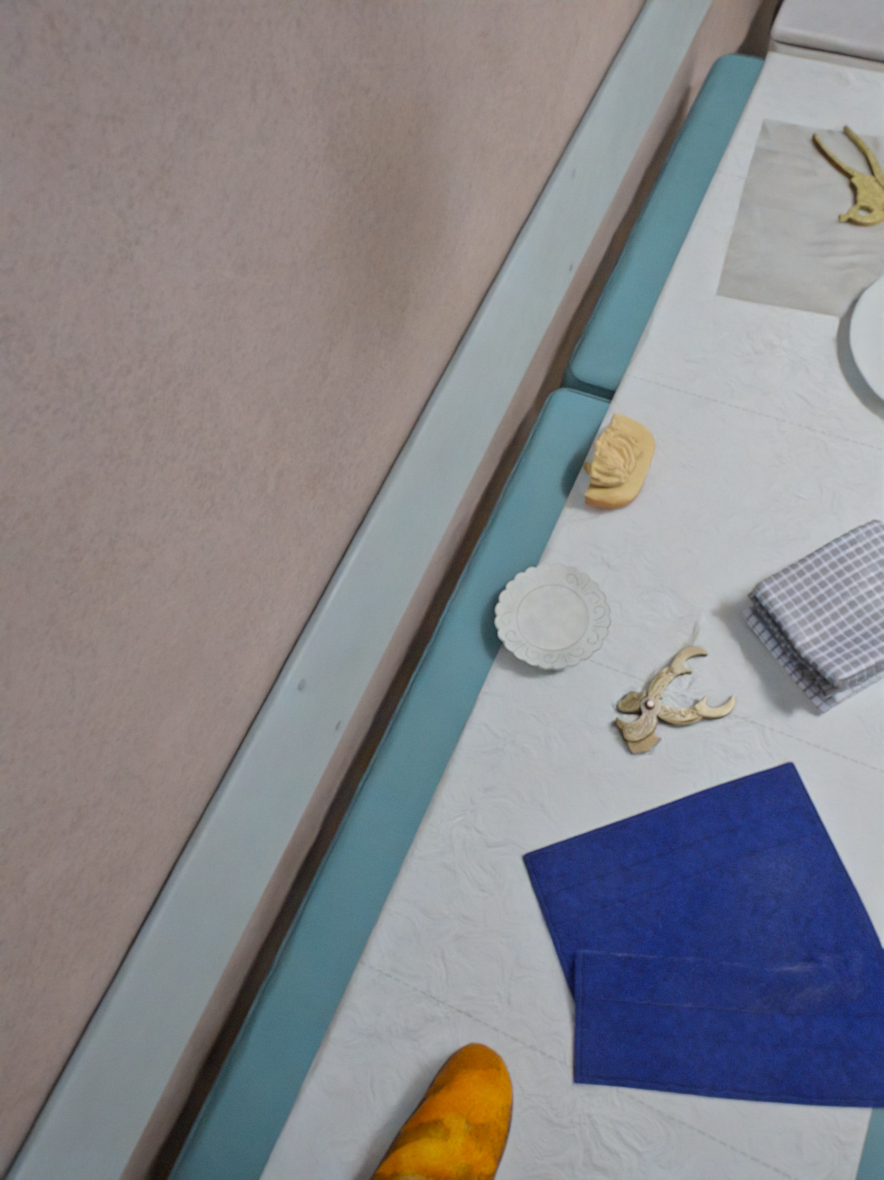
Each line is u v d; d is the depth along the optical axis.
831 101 1.275
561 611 0.970
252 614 0.632
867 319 1.091
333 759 0.926
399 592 0.896
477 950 0.851
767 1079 0.783
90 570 0.446
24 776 0.455
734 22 1.591
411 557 0.892
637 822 0.883
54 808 0.489
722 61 1.336
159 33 0.365
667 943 0.835
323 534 0.698
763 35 1.988
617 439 1.018
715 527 1.013
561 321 1.177
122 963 0.630
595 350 1.134
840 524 1.000
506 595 0.976
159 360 0.438
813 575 0.911
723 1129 0.773
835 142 1.241
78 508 0.421
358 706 0.942
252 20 0.414
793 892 0.843
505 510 1.048
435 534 0.942
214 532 0.544
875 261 1.148
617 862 0.869
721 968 0.809
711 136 1.271
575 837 0.883
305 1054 0.828
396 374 0.722
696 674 0.944
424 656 0.985
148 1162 0.833
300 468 0.621
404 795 0.920
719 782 0.895
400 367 0.724
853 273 1.140
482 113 0.698
